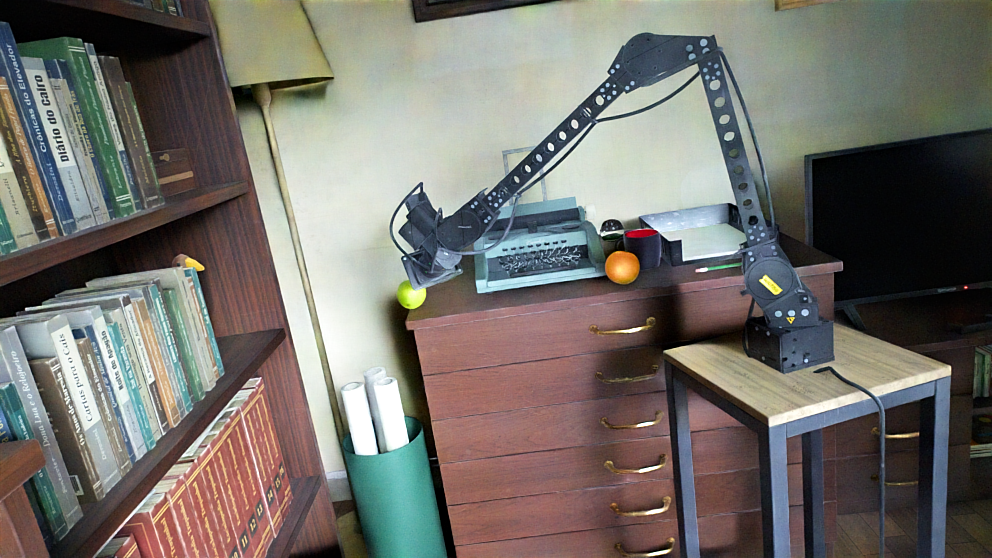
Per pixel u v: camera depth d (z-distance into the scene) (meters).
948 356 1.684
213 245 1.302
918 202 1.773
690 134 1.951
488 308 1.468
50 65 0.824
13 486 0.472
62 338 0.758
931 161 1.743
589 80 1.912
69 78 0.841
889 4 1.853
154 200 0.984
